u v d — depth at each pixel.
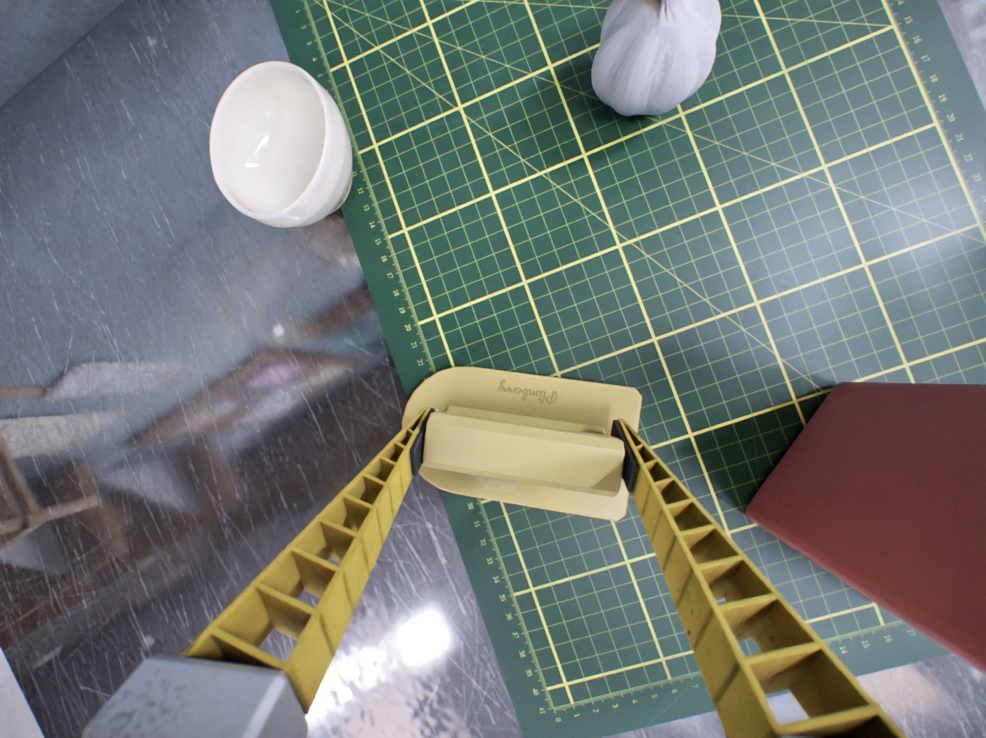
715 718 0.161
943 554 0.087
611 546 0.163
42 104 0.204
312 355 0.184
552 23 0.167
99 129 0.200
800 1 0.155
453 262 0.172
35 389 0.204
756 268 0.156
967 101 0.147
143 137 0.196
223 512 0.190
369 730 0.179
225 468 0.190
